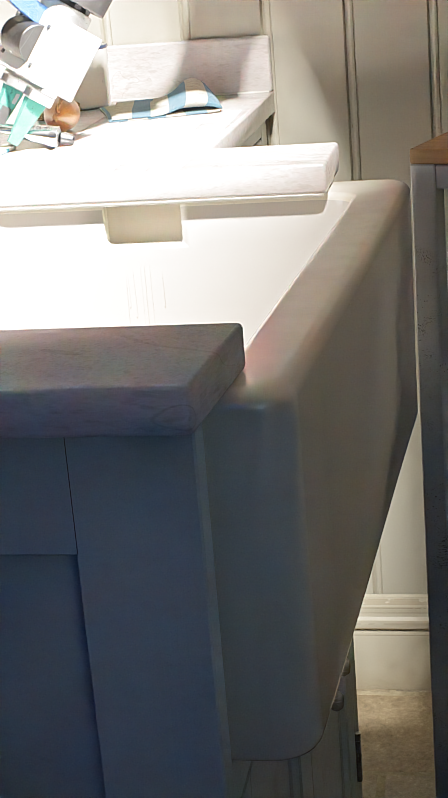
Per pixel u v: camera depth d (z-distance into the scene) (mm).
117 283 1538
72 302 1552
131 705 892
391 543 2260
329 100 2066
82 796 928
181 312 1534
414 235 1567
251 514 908
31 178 1529
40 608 890
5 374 850
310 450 947
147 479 843
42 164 1591
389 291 1326
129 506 850
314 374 963
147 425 814
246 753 962
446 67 2026
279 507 909
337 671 1035
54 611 890
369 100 2058
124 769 907
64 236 1534
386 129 2066
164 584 862
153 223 1551
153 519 850
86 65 1661
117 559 862
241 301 1520
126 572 864
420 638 2280
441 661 1714
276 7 2039
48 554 869
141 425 815
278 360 939
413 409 1529
